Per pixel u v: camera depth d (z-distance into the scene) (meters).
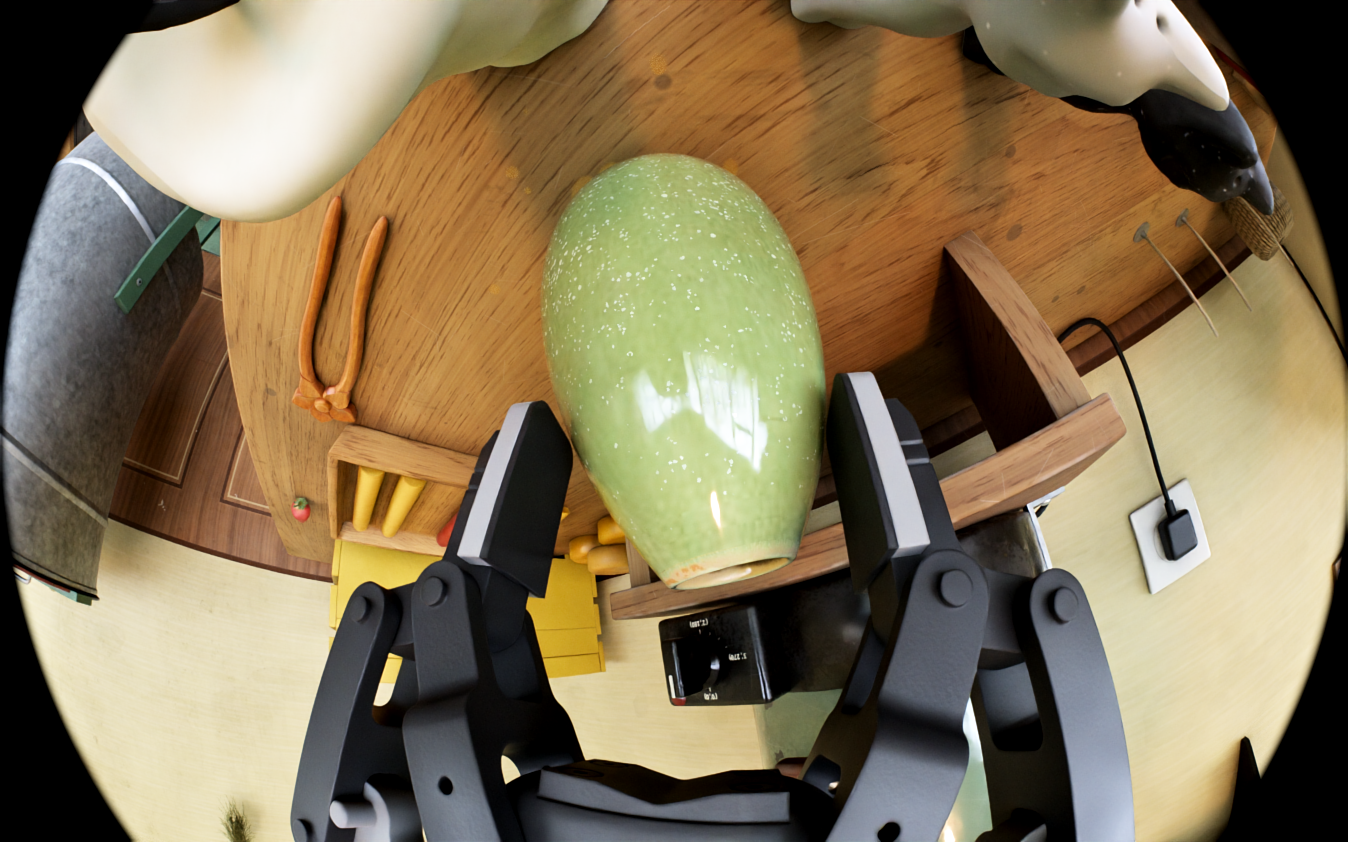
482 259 0.140
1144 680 0.138
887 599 0.050
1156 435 0.191
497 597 0.061
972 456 0.341
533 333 0.184
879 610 0.054
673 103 0.100
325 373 0.168
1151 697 0.124
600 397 0.076
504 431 0.075
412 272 0.135
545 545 0.077
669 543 0.072
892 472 0.054
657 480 0.071
